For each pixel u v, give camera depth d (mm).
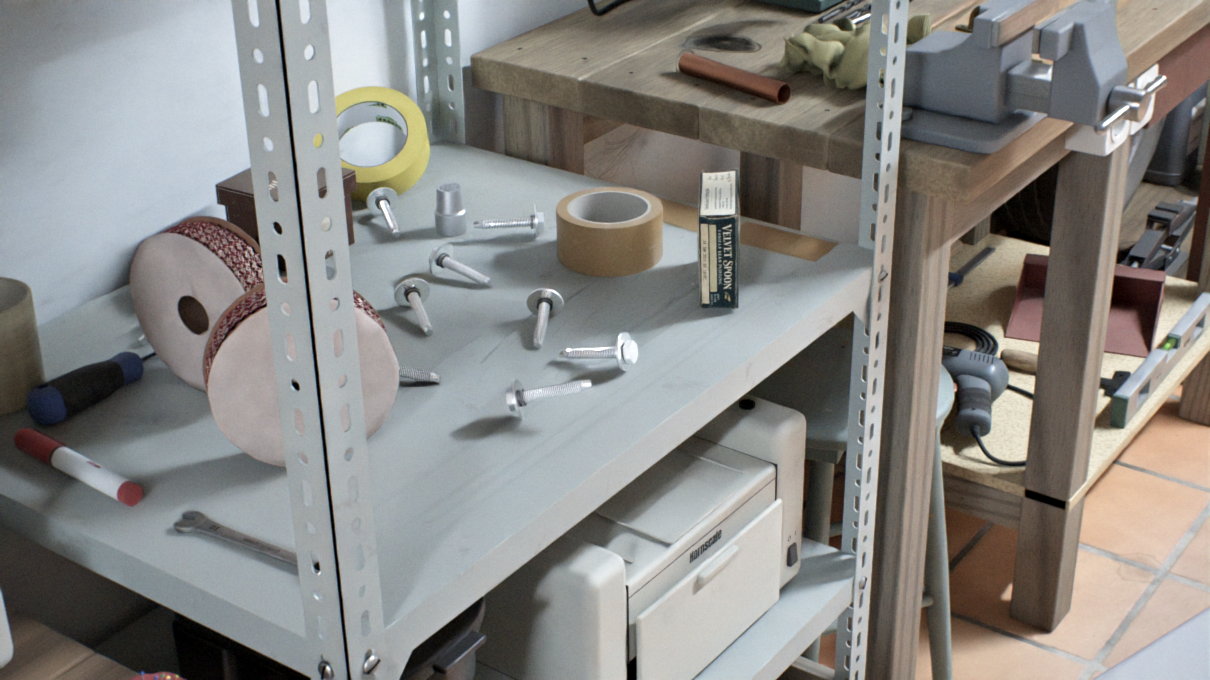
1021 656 2386
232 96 1680
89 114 1545
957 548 2617
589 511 1309
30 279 1539
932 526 2200
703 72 1824
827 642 2419
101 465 1322
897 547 1865
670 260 1631
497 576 1229
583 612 1454
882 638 1928
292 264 986
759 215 2441
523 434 1353
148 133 1606
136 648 1686
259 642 1162
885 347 1682
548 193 1779
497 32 1988
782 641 1680
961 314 2817
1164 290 2882
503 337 1498
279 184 965
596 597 1448
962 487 2447
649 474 1639
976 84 1658
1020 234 3392
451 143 1908
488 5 1962
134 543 1228
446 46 1864
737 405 1691
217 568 1199
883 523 1864
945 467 2423
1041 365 2270
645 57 1906
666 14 2044
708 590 1591
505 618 1519
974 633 2432
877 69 1568
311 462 1048
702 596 1585
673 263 1625
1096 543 2622
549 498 1271
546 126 1924
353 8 1785
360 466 1067
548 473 1302
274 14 914
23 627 1211
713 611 1611
